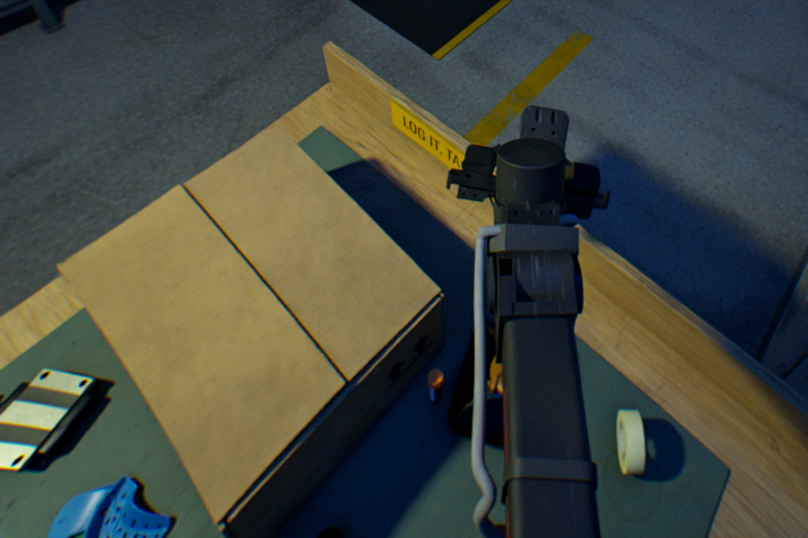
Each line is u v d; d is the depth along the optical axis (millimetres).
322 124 1054
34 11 2179
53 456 753
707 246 1887
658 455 783
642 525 741
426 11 2431
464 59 2290
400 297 730
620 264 843
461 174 702
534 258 537
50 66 2131
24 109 2019
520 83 2235
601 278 882
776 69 2390
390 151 1030
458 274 903
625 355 854
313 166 832
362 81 1030
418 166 1015
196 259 738
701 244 1890
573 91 2232
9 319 841
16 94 2053
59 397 767
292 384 662
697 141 2136
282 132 863
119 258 737
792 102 2289
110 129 1990
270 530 695
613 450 781
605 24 2473
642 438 744
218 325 695
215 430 639
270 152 841
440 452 765
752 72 2369
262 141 851
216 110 2063
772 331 1526
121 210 1822
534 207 568
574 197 704
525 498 405
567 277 523
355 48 2283
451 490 744
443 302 750
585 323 877
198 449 631
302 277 735
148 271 729
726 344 789
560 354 477
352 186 980
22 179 1870
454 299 880
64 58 2156
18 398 769
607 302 898
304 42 2283
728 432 808
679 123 2179
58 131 1975
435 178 1003
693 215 1950
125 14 2304
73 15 2282
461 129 2085
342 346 690
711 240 1901
